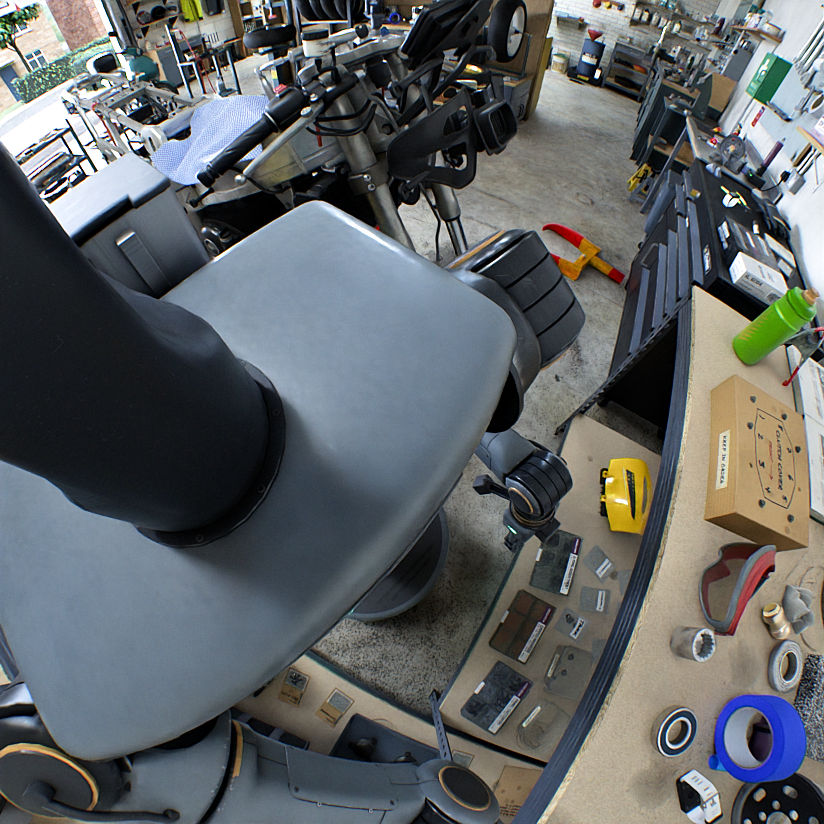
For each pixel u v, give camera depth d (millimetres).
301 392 131
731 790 232
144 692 80
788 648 302
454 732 827
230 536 107
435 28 333
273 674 97
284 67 3317
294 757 189
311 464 119
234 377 95
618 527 1033
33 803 65
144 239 145
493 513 1294
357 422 126
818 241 759
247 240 171
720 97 1781
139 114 796
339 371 135
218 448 87
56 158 1642
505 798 695
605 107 3593
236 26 4278
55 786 77
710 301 616
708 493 429
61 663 78
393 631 1101
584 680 867
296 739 736
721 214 887
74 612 88
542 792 292
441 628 1109
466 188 2230
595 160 2643
